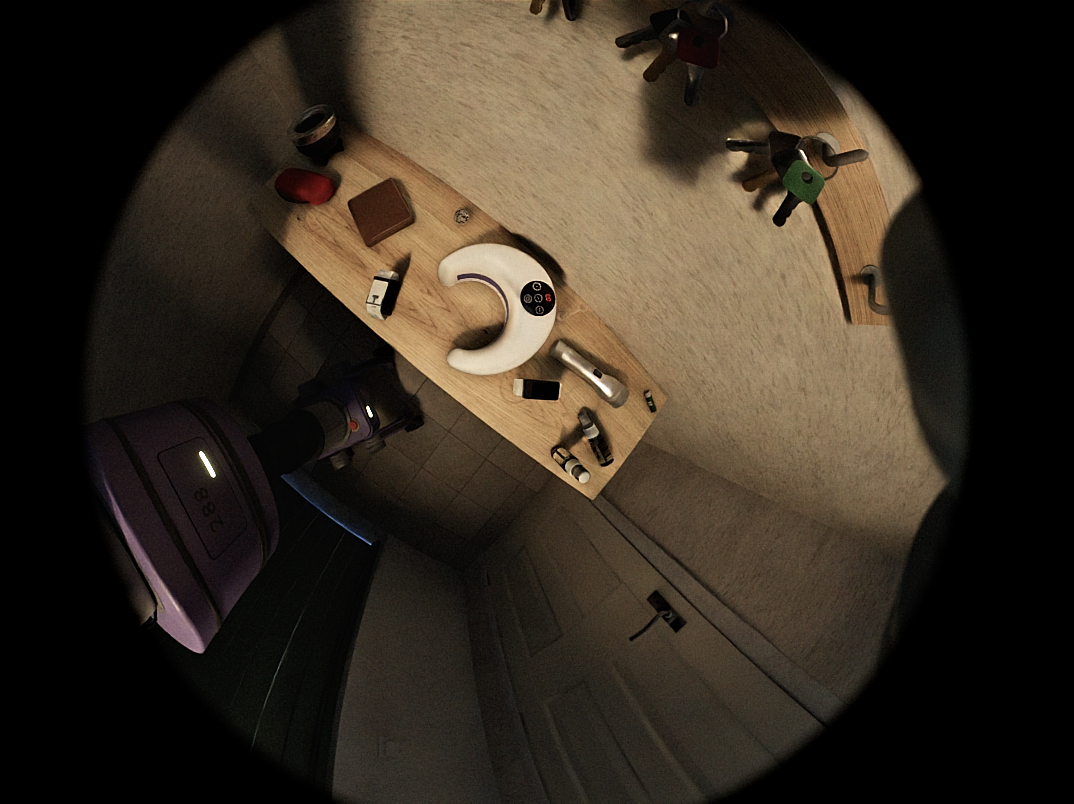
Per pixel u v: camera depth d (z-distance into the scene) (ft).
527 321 1.113
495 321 1.361
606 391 1.441
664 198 0.557
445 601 3.540
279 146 1.093
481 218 1.255
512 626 2.738
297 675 1.001
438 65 0.395
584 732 1.020
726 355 0.914
